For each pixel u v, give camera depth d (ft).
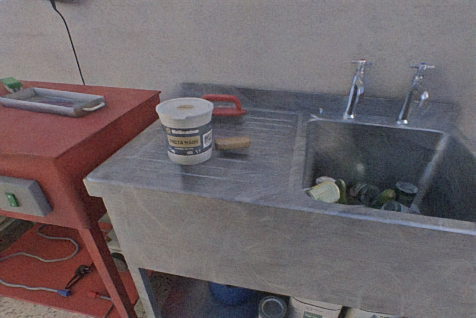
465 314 2.127
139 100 3.117
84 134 2.370
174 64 3.419
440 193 2.920
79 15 3.293
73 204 2.365
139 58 3.460
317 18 2.844
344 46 2.943
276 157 2.419
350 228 1.829
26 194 2.252
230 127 2.934
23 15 3.420
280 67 3.197
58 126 2.498
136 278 2.872
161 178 2.122
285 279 2.309
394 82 3.049
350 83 3.147
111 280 3.053
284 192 2.006
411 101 2.924
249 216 1.946
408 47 2.832
